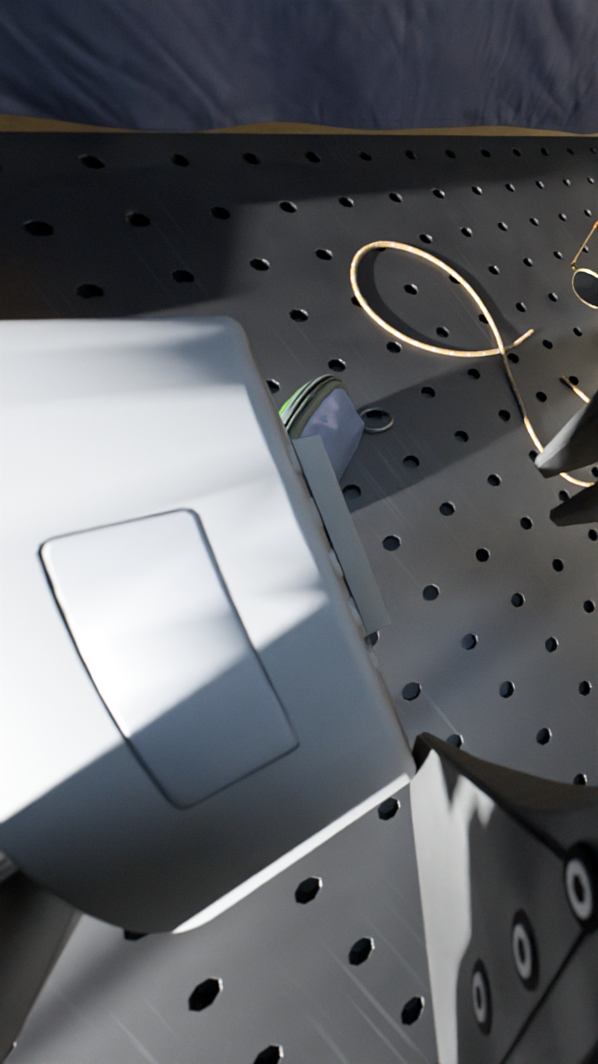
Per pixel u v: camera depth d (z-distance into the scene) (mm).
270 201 332
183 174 305
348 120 384
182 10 266
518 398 390
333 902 231
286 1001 212
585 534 387
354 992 225
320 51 330
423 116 426
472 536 333
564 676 336
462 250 415
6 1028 59
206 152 318
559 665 337
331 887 233
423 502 321
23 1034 174
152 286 275
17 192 255
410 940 242
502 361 398
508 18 400
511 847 63
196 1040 195
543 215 491
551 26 431
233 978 206
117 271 268
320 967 221
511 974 58
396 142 414
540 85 483
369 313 343
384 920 239
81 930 188
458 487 339
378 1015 227
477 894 70
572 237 506
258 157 338
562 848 54
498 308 415
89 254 263
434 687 287
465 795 80
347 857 240
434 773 97
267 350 298
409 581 300
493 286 421
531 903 56
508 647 321
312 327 319
